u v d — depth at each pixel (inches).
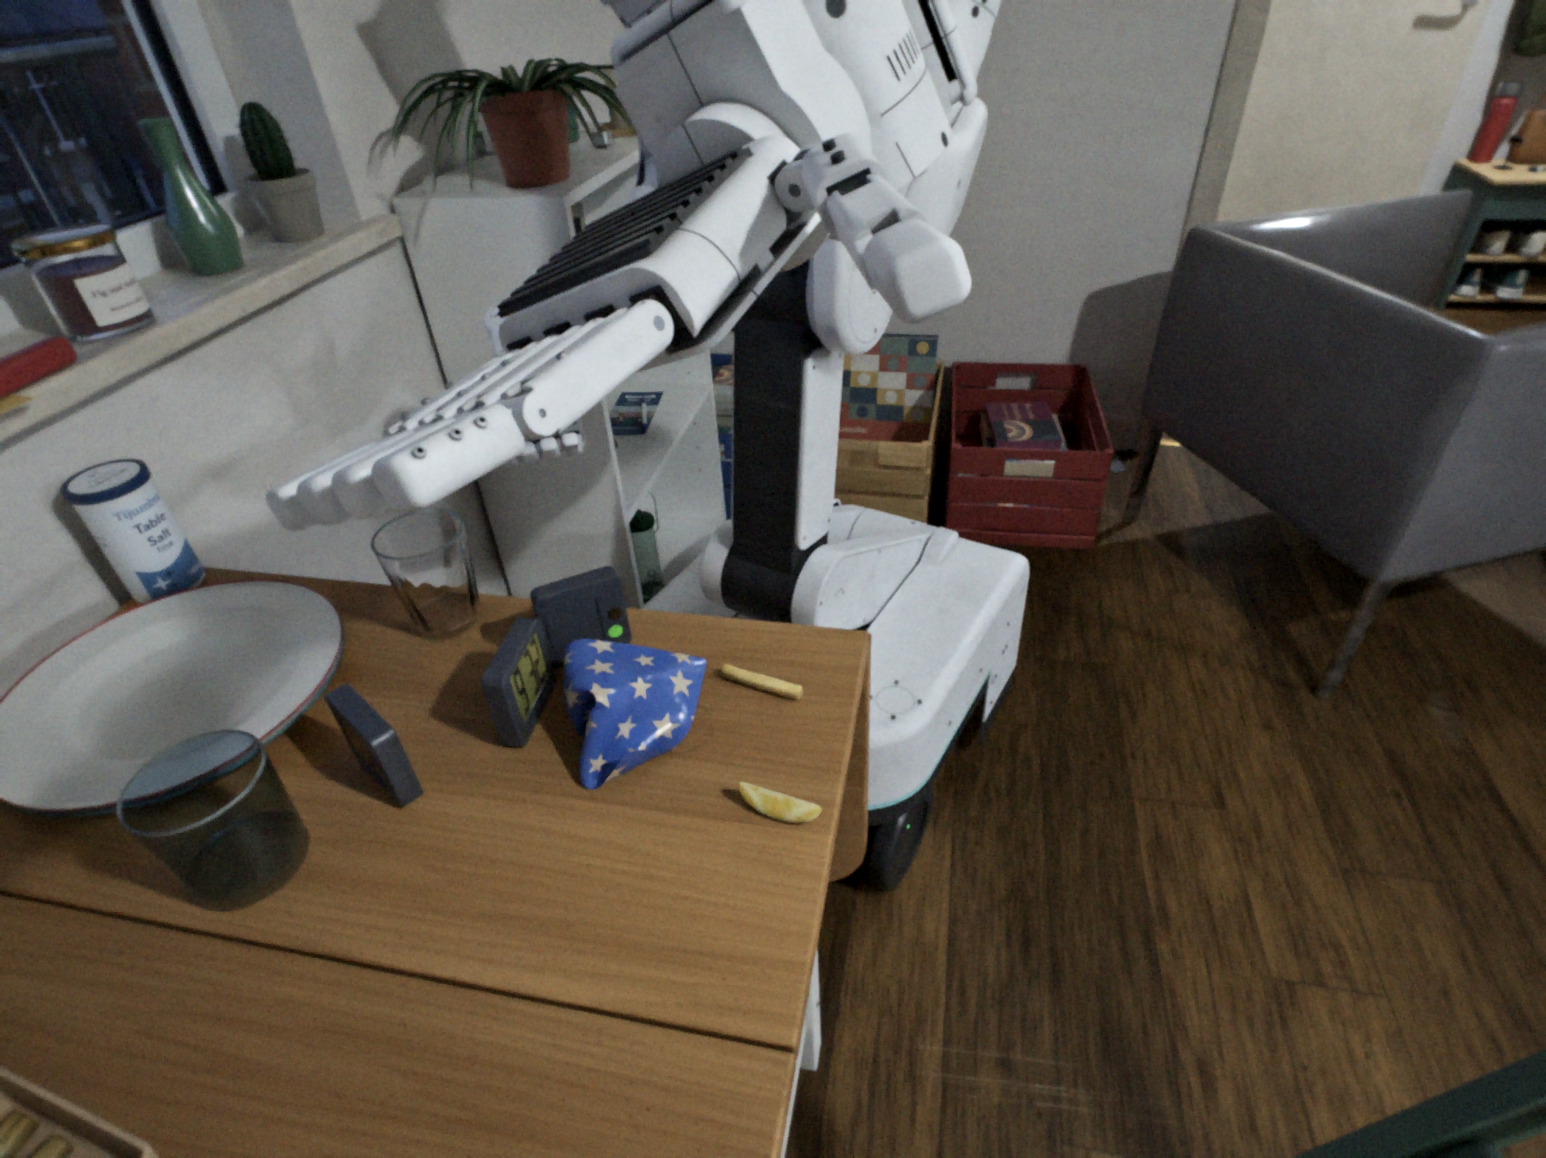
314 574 44.91
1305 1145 41.12
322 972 20.38
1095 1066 44.47
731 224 9.12
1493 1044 44.28
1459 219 71.02
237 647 29.64
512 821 23.65
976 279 88.71
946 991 48.06
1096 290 86.87
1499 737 60.40
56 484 31.49
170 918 21.78
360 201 45.96
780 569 44.76
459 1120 17.61
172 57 40.75
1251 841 54.73
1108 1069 44.32
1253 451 64.72
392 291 49.16
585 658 25.48
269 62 42.10
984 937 50.49
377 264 47.71
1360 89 116.58
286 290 39.69
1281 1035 45.20
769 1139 17.02
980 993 47.85
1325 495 58.86
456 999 19.67
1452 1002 46.08
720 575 46.62
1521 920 49.55
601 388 7.83
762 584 45.24
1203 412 69.25
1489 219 125.81
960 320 91.65
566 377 7.54
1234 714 63.48
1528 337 47.38
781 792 23.95
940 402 91.97
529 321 9.85
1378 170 121.07
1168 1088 43.45
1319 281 56.83
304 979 20.26
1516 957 47.84
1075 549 81.30
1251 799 57.32
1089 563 79.40
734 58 10.39
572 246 10.60
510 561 62.75
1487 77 116.94
